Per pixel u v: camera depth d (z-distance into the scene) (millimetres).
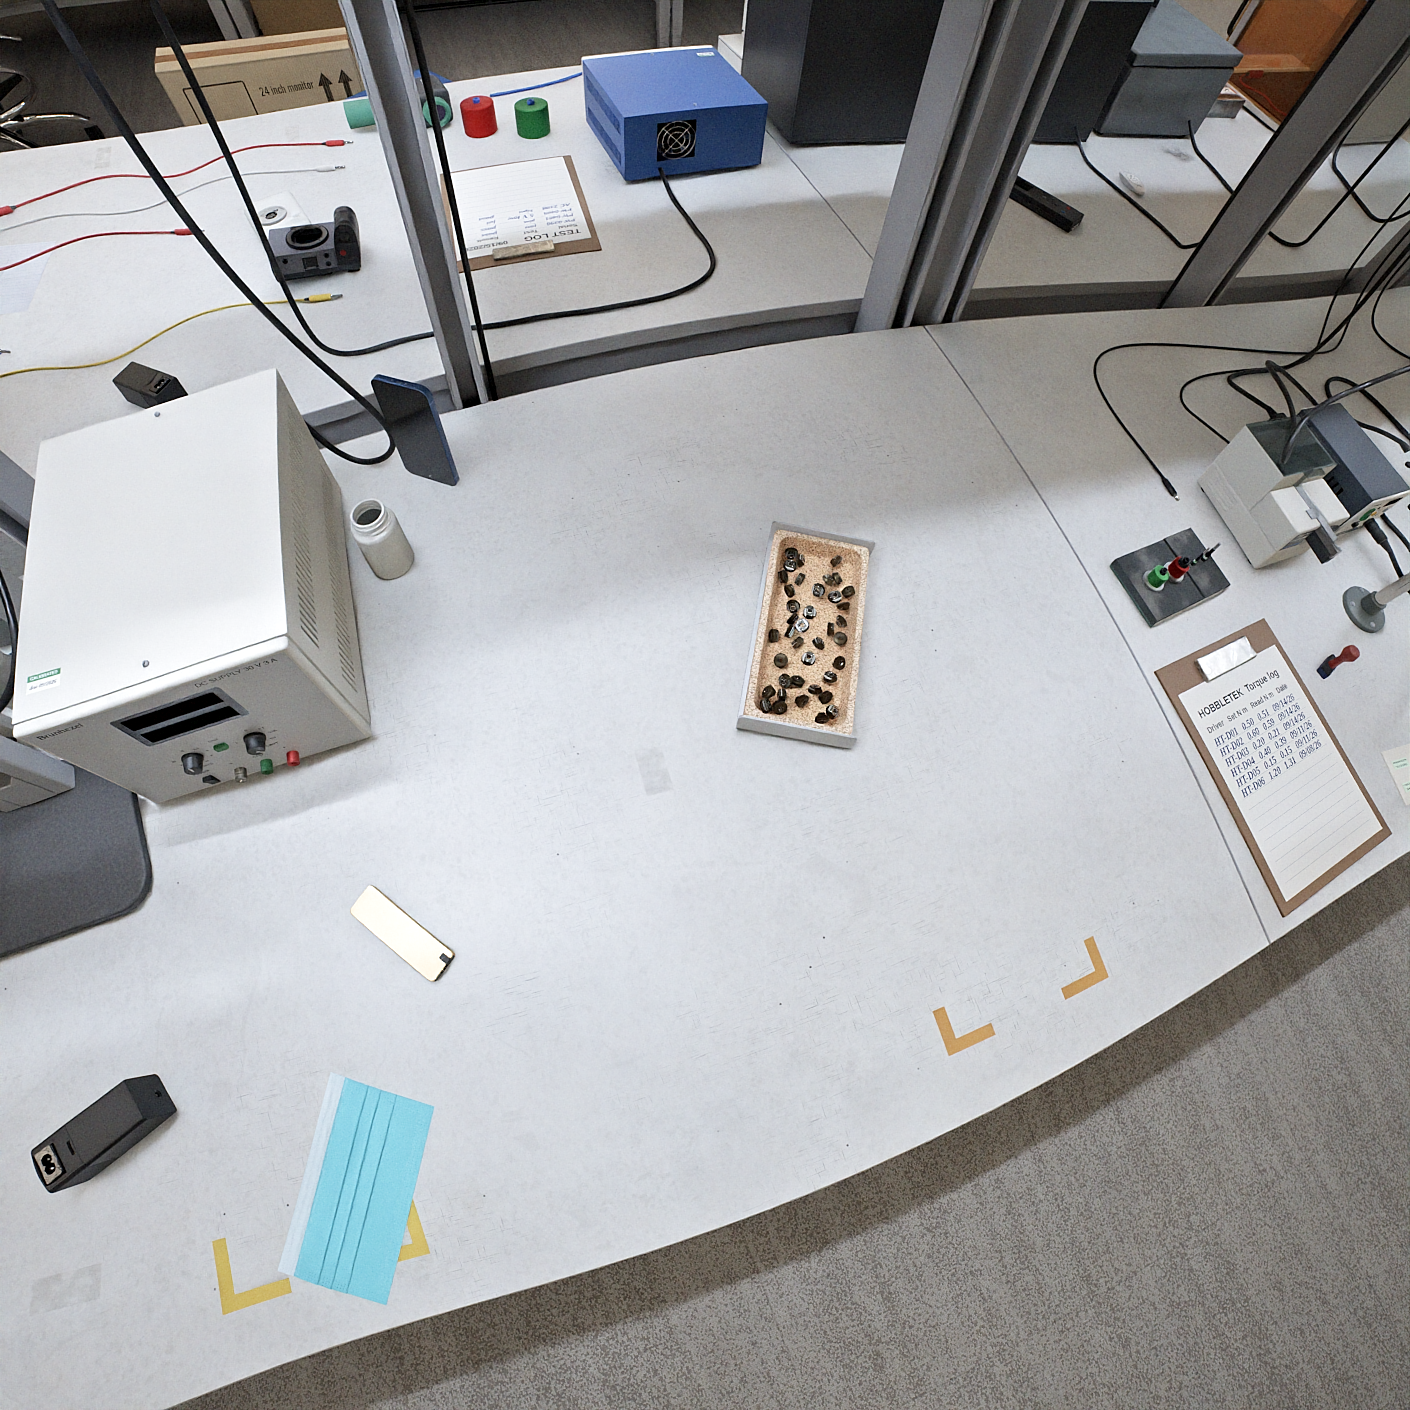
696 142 1004
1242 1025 1392
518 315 894
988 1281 1174
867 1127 565
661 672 710
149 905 580
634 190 1032
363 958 586
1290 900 660
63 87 2507
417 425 694
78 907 558
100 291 889
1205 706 741
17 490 678
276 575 506
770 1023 595
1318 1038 1386
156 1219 482
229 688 498
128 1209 483
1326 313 1110
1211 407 952
